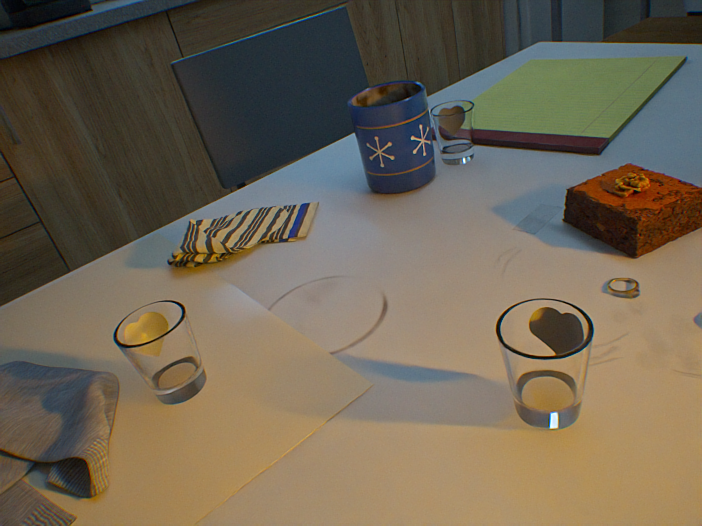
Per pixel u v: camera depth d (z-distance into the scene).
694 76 0.688
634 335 0.349
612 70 0.747
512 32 2.620
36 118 1.547
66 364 0.451
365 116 0.545
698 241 0.414
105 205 1.730
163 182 1.822
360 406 0.347
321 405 0.353
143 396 0.397
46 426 0.375
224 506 0.307
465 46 2.499
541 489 0.276
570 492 0.271
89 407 0.372
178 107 1.782
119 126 1.688
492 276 0.431
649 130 0.588
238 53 1.048
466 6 2.432
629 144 0.570
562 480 0.278
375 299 0.438
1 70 1.465
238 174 1.092
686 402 0.300
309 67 1.123
